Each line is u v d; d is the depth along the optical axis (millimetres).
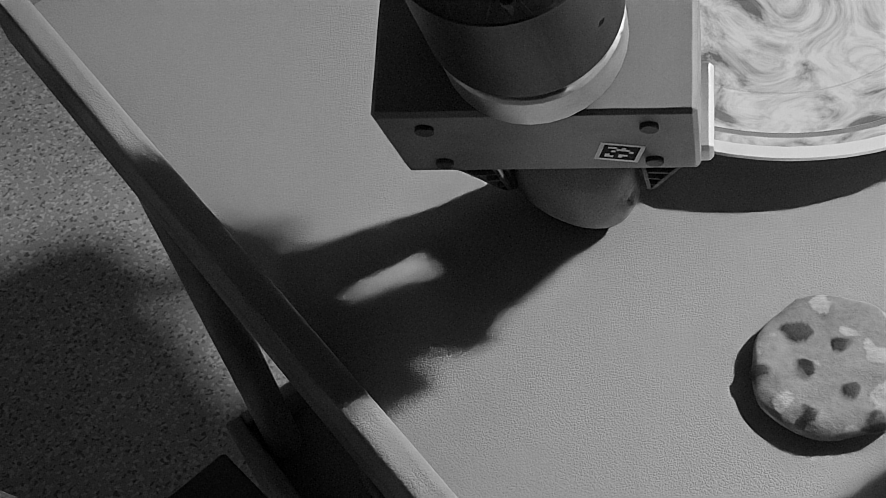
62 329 1208
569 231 490
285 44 555
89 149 1348
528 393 446
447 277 477
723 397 444
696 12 372
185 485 457
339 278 478
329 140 520
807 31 549
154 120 528
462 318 466
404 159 404
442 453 432
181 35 559
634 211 496
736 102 522
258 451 875
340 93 536
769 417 439
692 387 447
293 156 515
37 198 1308
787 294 471
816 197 499
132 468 1118
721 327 462
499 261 482
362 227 492
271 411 850
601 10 324
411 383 449
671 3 372
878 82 528
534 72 329
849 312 456
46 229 1283
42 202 1304
